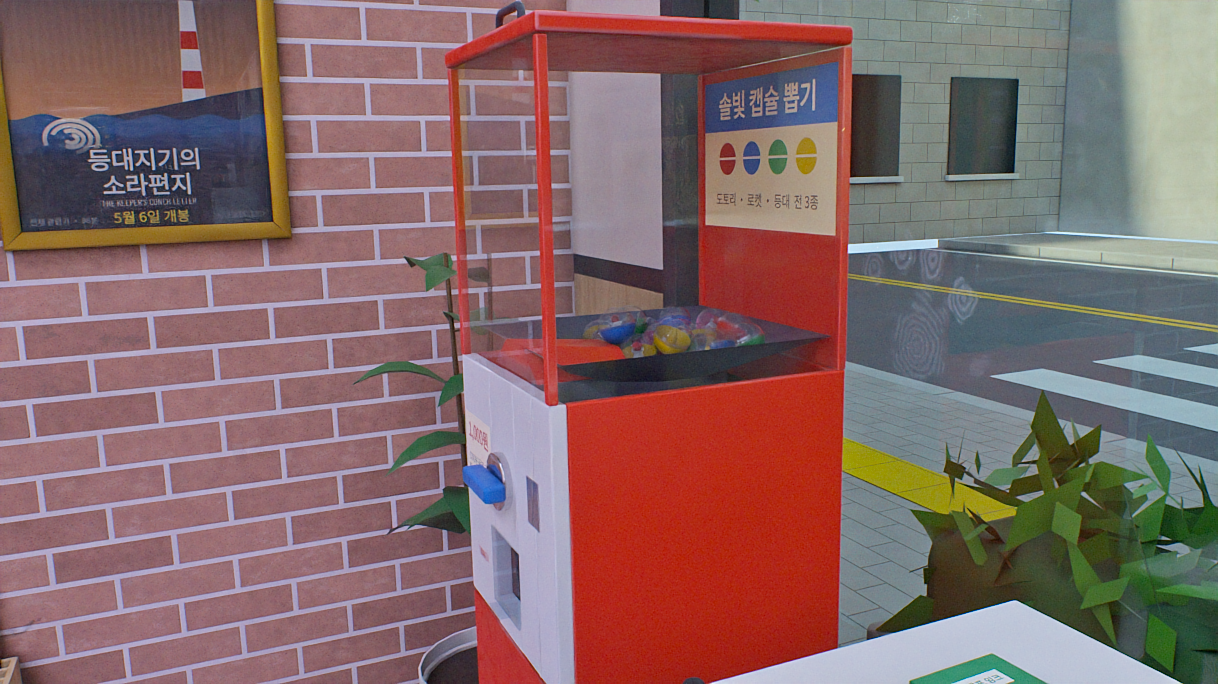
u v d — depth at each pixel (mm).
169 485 1712
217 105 1645
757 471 1113
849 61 1080
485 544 1275
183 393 1699
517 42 997
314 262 1758
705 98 1373
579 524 1027
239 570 1786
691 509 1083
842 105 1085
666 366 1080
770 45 1065
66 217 1577
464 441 1602
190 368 1697
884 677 782
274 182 1691
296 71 1695
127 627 1719
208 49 1626
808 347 1199
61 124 1554
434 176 1825
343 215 1766
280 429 1778
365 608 1898
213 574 1767
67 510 1650
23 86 1524
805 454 1138
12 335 1576
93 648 1700
